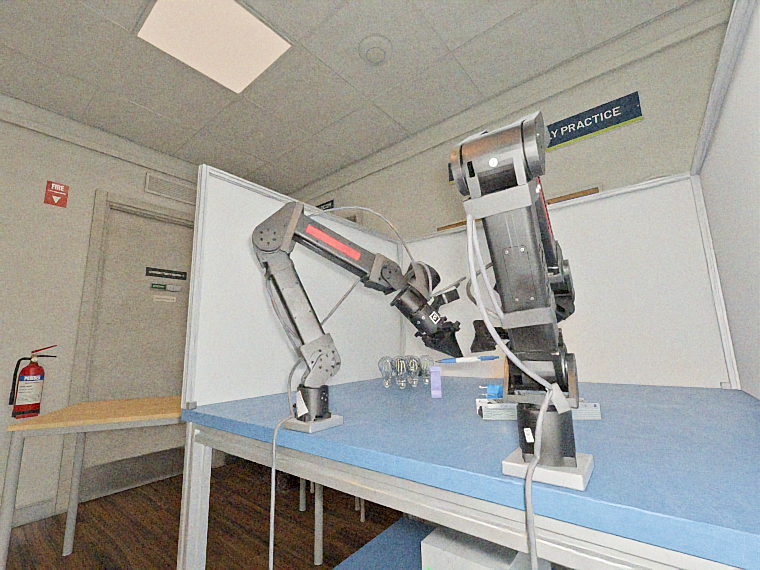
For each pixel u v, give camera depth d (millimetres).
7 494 1248
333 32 1785
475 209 362
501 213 363
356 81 2123
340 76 2078
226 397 965
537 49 1919
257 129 2572
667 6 1686
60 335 2216
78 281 2319
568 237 1295
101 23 1707
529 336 403
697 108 1606
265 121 2482
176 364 2771
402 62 1987
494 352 1412
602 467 410
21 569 1578
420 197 2563
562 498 345
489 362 1419
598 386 1090
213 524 1937
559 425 382
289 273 662
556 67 2040
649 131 1714
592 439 524
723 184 829
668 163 1651
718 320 1005
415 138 2661
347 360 1369
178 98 2233
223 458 2909
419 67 2026
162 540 1788
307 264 1264
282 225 658
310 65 1993
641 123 1739
